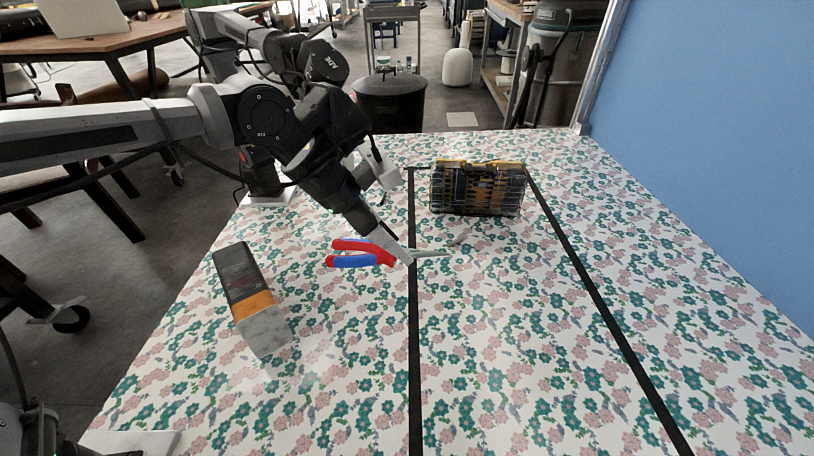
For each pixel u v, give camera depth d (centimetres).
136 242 189.5
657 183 83.0
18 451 30.0
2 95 222.1
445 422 45.0
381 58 380.2
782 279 56.0
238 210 87.0
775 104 56.4
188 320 60.0
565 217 79.0
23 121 20.2
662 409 45.2
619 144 97.4
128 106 24.0
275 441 44.1
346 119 34.1
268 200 87.7
